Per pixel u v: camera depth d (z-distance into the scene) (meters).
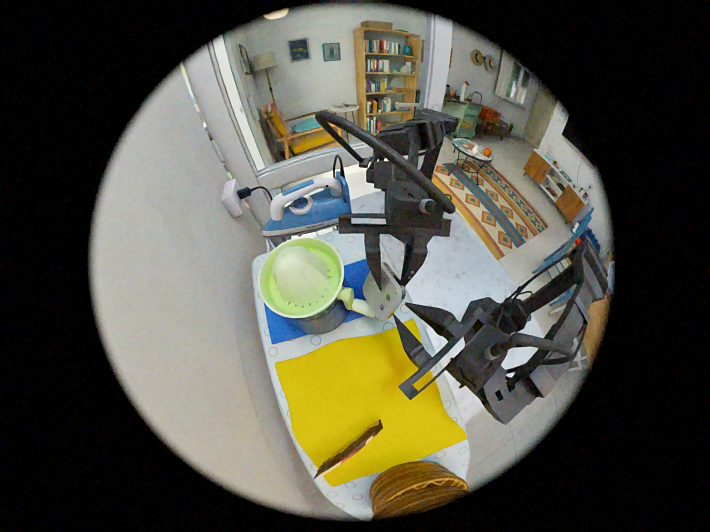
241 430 0.200
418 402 0.309
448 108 2.310
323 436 0.280
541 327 1.042
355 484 0.207
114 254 0.098
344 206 0.514
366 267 0.467
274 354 0.375
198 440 0.108
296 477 0.217
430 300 0.582
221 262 0.392
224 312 0.340
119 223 0.108
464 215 1.655
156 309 0.158
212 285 0.327
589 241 0.151
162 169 0.200
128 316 0.104
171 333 0.172
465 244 0.680
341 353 0.373
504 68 1.383
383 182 0.212
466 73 1.753
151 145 0.156
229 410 0.207
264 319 0.416
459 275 0.618
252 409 0.268
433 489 0.121
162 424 0.075
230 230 0.487
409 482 0.151
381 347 0.376
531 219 1.630
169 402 0.108
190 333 0.213
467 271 0.623
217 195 0.436
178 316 0.200
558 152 1.383
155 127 0.154
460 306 0.563
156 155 0.176
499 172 2.088
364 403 0.317
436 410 0.294
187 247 0.269
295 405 0.316
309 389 0.336
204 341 0.240
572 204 1.340
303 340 0.391
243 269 0.512
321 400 0.323
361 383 0.339
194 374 0.181
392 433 0.277
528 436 0.564
